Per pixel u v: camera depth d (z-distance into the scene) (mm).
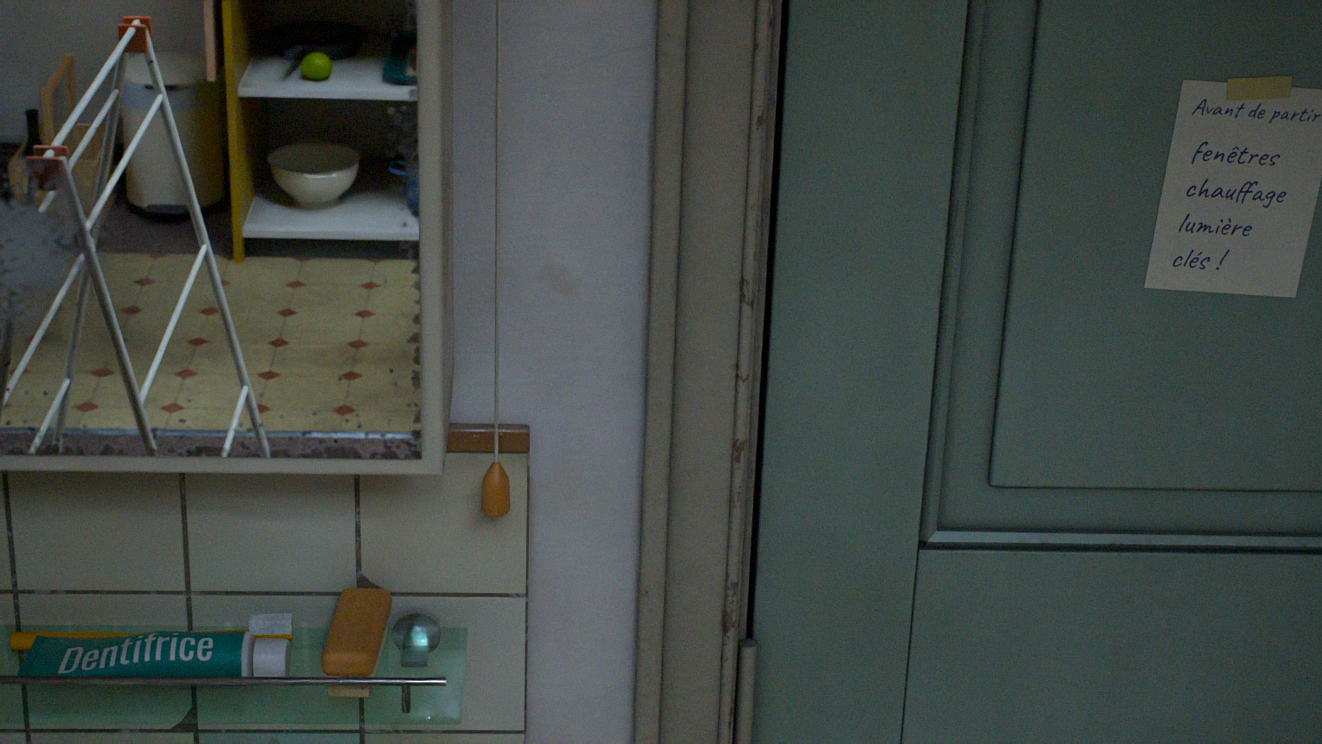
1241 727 1583
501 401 1457
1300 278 1452
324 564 1492
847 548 1512
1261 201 1429
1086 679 1562
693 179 1388
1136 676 1563
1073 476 1503
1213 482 1509
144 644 1417
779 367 1456
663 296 1410
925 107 1389
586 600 1520
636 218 1410
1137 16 1377
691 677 1532
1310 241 1442
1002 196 1428
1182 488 1511
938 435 1484
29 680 1387
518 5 1352
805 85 1380
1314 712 1581
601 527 1498
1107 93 1396
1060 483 1505
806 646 1542
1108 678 1563
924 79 1382
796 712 1563
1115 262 1442
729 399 1449
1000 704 1568
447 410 1363
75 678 1389
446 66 1284
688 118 1372
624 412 1464
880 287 1436
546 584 1513
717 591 1506
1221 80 1396
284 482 1467
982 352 1471
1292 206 1431
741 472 1468
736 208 1397
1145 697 1570
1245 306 1458
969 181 1423
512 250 1416
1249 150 1415
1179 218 1431
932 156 1402
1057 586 1531
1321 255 1446
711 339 1432
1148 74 1392
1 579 1486
